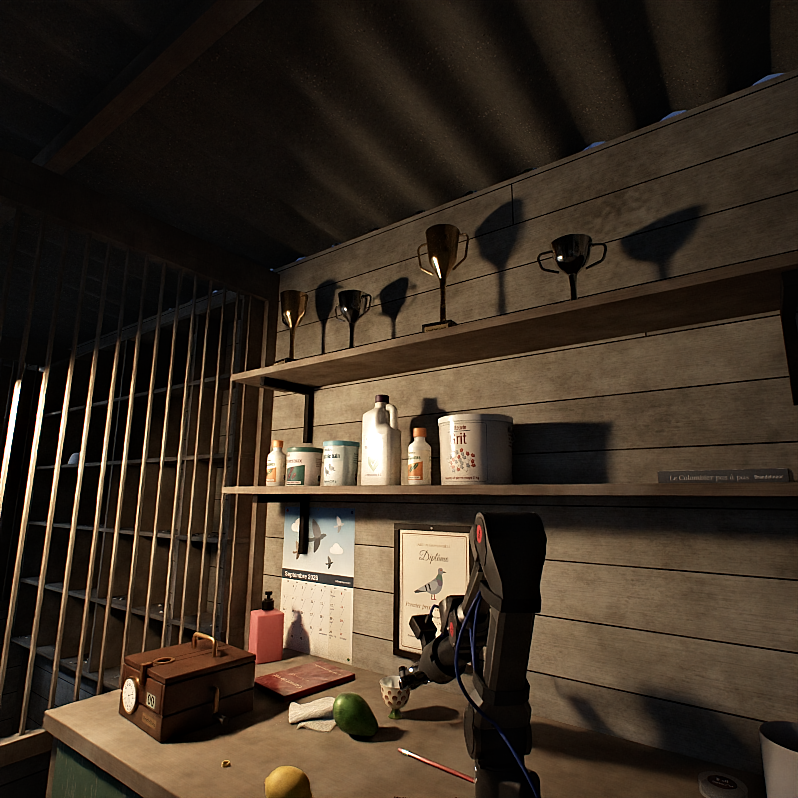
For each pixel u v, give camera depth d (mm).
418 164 1336
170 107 1170
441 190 1432
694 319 984
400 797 776
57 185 1265
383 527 1388
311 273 1739
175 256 1508
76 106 1175
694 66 1012
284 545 1604
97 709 1084
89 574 1244
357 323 1571
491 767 679
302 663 1388
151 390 1419
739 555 911
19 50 1062
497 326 1032
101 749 921
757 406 931
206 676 1015
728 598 911
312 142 1272
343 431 1533
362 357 1271
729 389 961
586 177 1200
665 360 1035
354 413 1518
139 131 1268
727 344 975
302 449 1407
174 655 1092
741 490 743
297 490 1294
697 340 1006
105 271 1353
